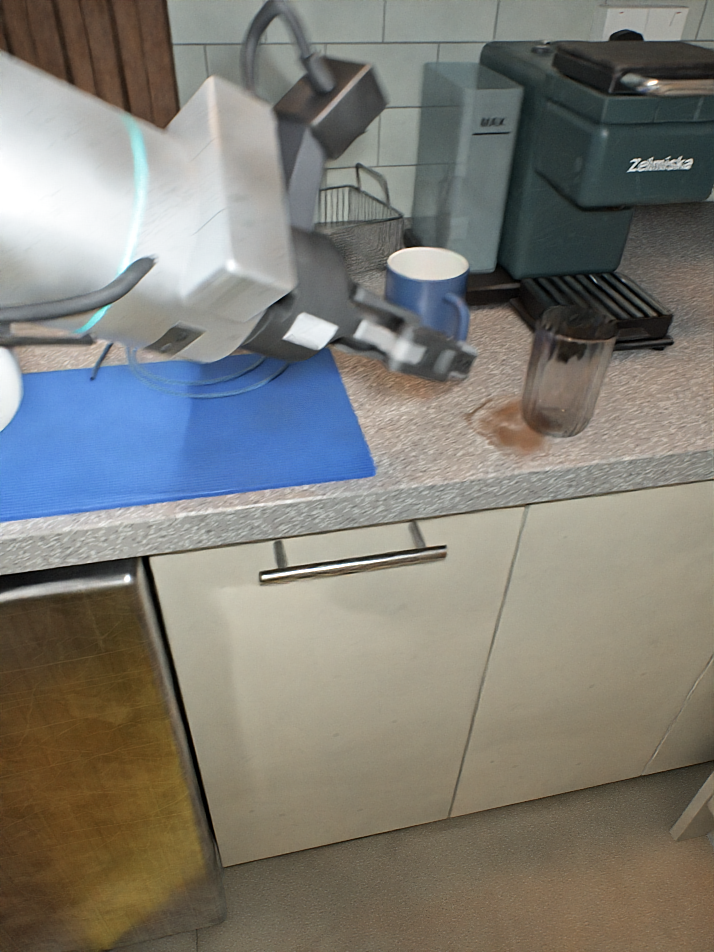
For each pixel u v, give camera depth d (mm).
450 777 1012
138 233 277
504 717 931
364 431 620
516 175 749
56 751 692
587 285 773
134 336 314
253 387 656
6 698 624
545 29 914
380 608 723
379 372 698
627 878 1184
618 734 1042
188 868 925
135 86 709
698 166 632
